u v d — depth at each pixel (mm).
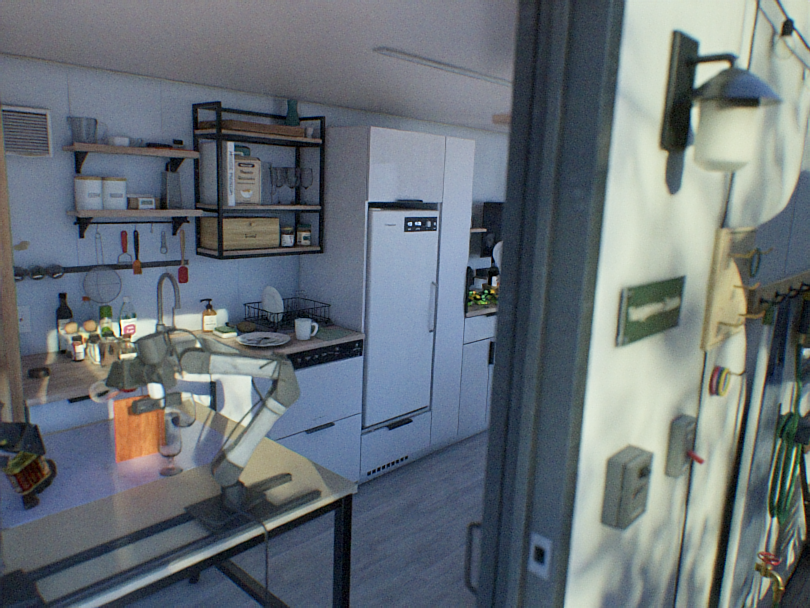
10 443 1610
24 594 1267
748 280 1472
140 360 1566
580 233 877
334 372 3190
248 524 1591
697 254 1221
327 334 3229
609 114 856
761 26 1285
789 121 1569
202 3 1606
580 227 876
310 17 1699
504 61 2173
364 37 1905
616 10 823
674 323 1151
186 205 3069
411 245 3453
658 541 1332
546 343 935
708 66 1104
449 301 3799
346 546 1901
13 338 2086
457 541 3037
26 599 1262
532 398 946
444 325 3801
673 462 1270
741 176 1349
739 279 1414
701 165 983
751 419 1611
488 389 4276
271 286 3283
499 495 1054
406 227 3397
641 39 896
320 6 1588
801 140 1693
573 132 867
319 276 3511
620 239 952
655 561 1339
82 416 2294
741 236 1371
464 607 2562
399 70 2428
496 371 1030
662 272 1100
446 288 3757
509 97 3015
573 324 900
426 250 3553
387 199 3270
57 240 2667
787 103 1528
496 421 1041
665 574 1409
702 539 1601
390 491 3504
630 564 1224
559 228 899
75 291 2753
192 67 2556
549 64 866
